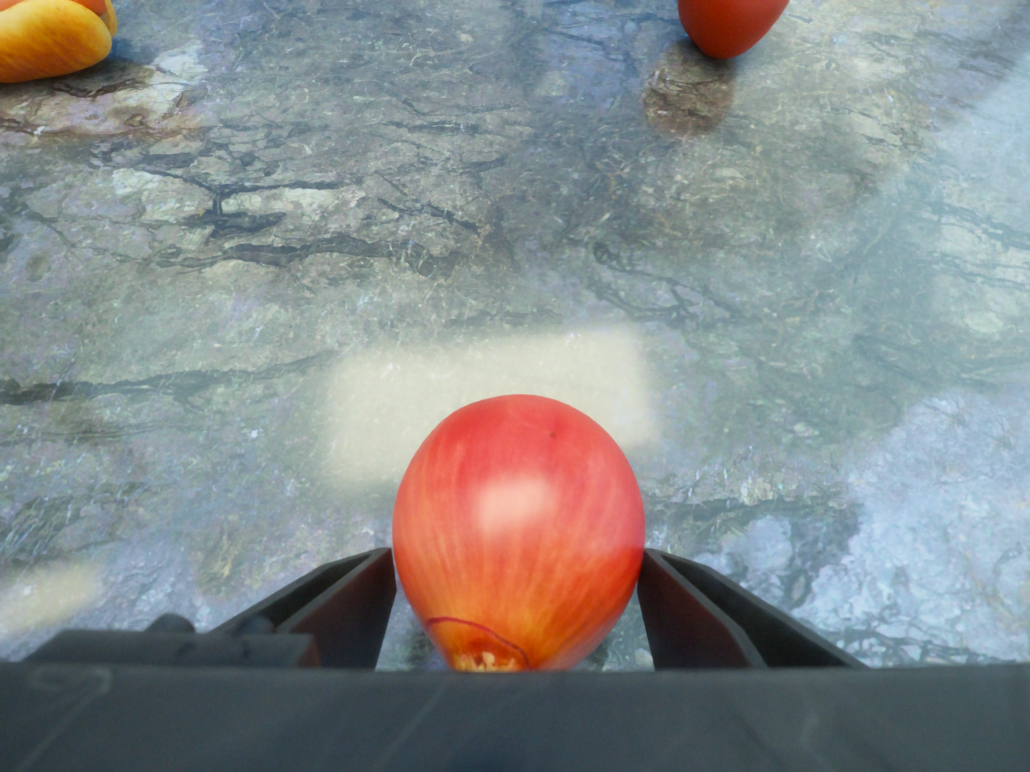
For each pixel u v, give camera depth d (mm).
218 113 191
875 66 226
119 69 198
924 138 209
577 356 159
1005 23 249
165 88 195
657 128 201
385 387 151
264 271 164
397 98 199
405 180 183
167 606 125
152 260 164
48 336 151
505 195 182
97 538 130
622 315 165
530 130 196
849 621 133
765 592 134
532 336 160
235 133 187
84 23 171
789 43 229
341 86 200
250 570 129
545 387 154
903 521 144
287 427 144
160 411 144
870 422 156
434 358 156
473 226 176
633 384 156
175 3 216
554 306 165
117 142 183
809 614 133
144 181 176
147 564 128
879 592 136
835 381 161
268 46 207
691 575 78
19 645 119
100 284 159
